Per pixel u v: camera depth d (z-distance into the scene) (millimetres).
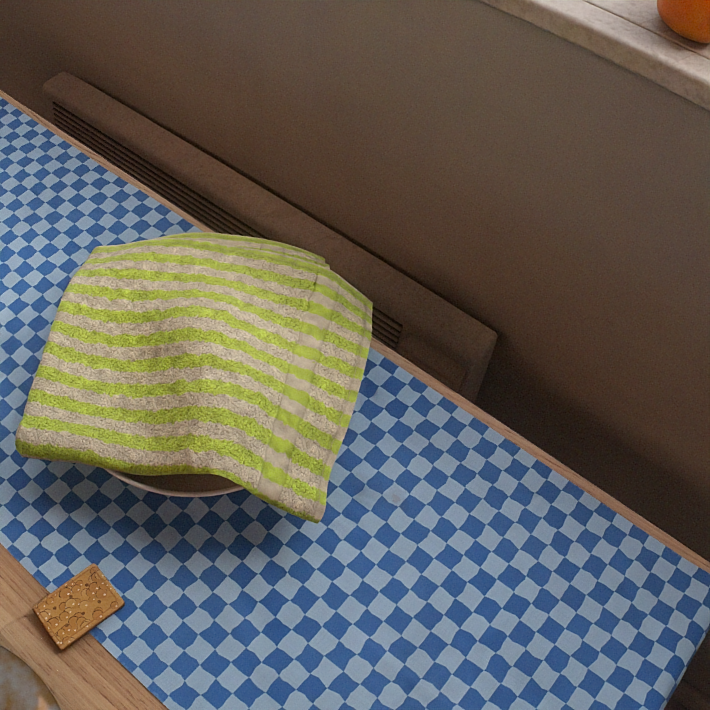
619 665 528
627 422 828
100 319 657
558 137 657
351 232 967
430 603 566
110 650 549
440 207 824
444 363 858
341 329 652
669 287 672
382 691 528
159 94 1066
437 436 651
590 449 907
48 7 1120
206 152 1081
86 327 652
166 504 621
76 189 836
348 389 620
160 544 601
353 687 531
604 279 724
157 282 670
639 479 875
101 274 686
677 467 814
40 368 623
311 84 838
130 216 810
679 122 563
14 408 676
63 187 838
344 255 928
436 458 639
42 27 1174
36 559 593
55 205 823
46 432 586
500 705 517
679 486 831
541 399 914
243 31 857
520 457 636
